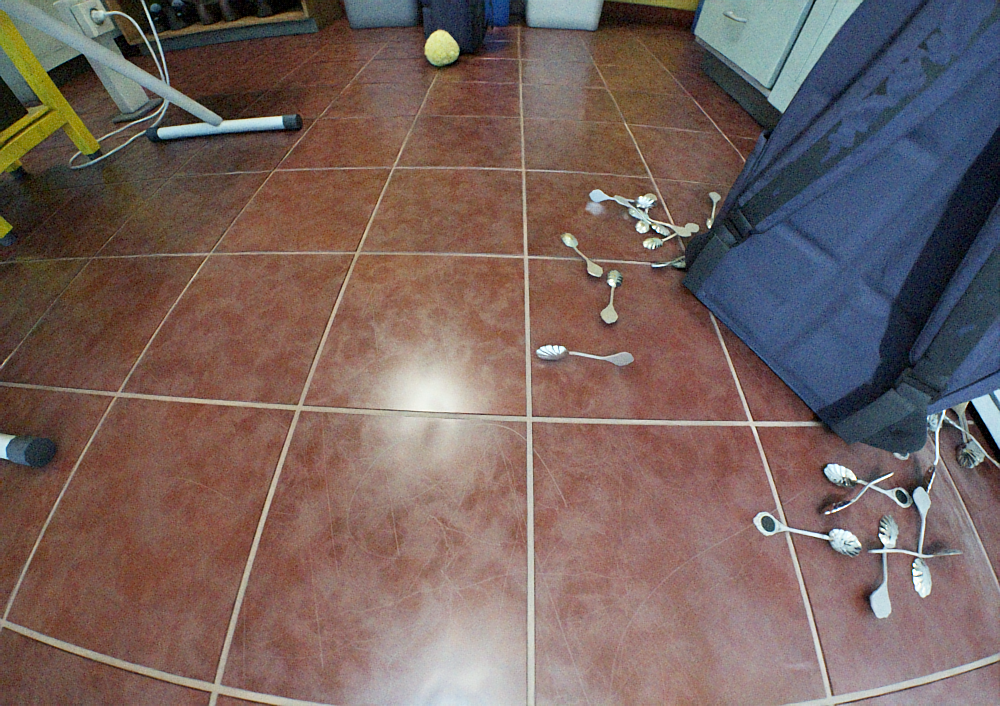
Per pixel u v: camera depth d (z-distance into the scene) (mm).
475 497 320
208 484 318
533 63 1041
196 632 249
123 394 372
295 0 1421
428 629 261
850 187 257
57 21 371
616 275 477
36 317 438
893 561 279
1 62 994
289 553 288
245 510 307
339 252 511
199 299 456
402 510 313
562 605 272
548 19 1325
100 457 327
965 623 242
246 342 415
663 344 421
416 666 246
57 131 875
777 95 691
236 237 532
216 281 475
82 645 233
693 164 682
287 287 468
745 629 257
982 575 263
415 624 262
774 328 376
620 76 993
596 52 1147
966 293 190
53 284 478
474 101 841
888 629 247
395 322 434
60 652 227
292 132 750
